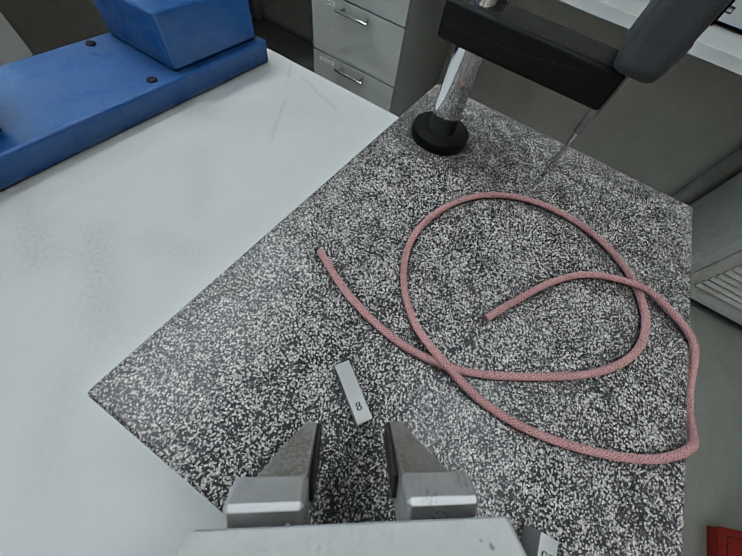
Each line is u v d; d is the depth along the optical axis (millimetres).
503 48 212
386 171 272
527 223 266
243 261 207
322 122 411
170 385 163
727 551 956
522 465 169
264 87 431
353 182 259
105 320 245
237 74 430
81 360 228
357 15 1290
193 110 385
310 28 2204
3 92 311
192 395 162
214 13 370
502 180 290
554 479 168
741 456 1185
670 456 178
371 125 424
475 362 195
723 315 1453
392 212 249
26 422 205
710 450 1179
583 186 304
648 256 268
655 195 315
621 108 1579
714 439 1203
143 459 205
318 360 181
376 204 251
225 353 175
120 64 362
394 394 178
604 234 274
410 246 228
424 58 1548
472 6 207
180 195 317
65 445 202
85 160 321
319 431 133
